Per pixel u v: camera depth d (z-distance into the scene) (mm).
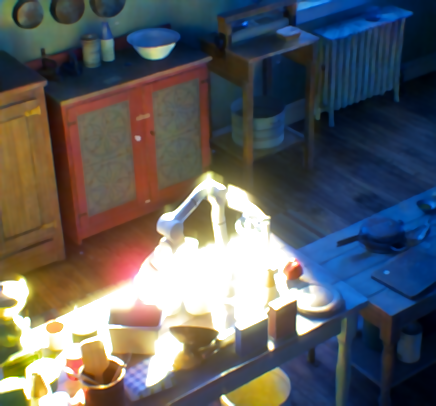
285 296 3329
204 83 5327
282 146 5798
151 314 3309
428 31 7028
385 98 6840
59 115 4902
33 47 5090
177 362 3223
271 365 3417
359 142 6268
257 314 3269
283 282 3636
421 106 6713
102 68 5151
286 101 6427
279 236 5310
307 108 5748
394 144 6233
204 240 5298
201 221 5470
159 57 5227
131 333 3236
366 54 6401
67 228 5338
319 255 4067
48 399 2941
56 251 5102
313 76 5635
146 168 5351
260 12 5431
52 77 4995
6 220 4802
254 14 5410
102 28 5156
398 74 6678
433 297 3830
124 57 5279
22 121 4620
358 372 4341
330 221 5442
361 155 6114
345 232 4218
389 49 6694
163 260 3301
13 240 4875
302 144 5918
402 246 4099
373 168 5964
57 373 3096
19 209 4822
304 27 6245
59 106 4863
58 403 2924
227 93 6070
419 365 4079
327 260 4035
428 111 6642
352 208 5559
